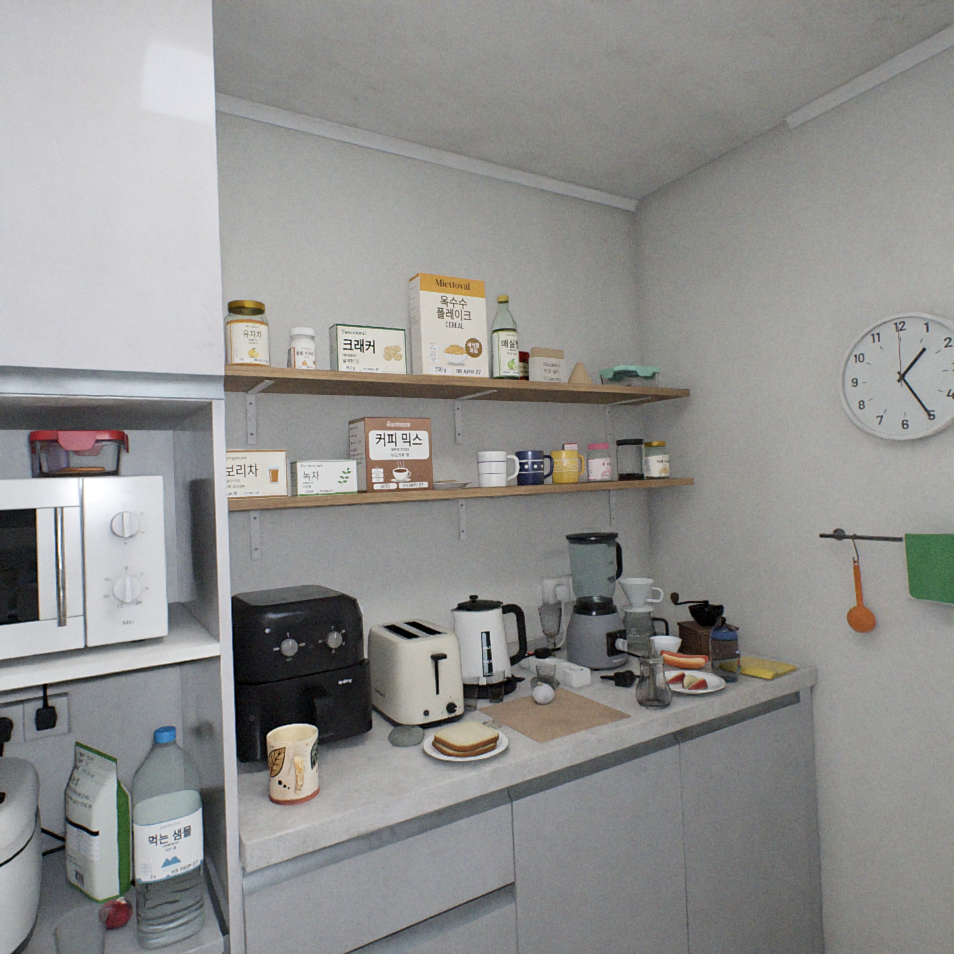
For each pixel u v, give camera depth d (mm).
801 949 1715
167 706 1473
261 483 1415
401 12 1325
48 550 958
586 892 1358
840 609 1710
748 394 1929
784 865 1692
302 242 1690
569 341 2134
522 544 2009
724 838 1579
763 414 1889
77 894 1122
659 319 2218
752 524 1929
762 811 1655
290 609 1301
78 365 927
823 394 1734
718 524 2033
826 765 1754
